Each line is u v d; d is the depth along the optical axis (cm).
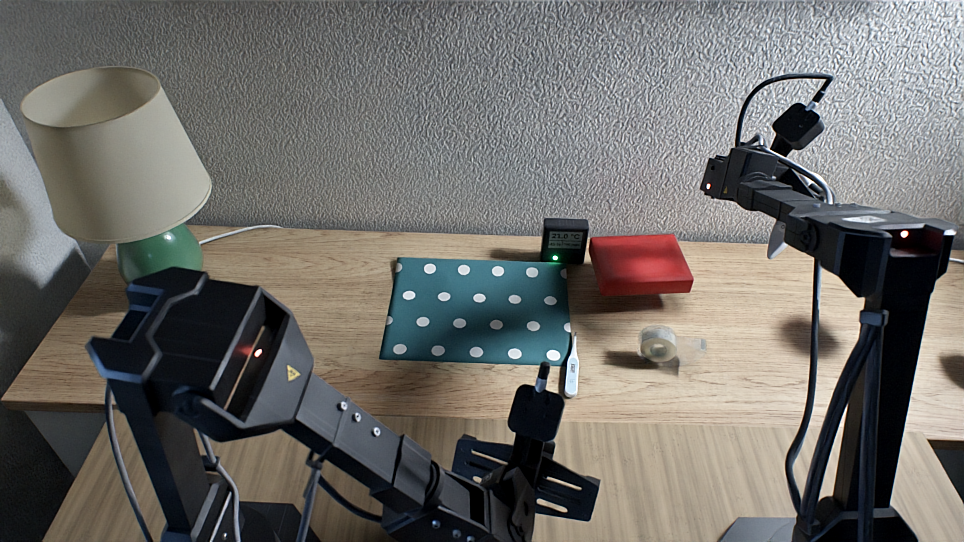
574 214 122.7
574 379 98.0
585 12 97.7
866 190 116.2
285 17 100.3
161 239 102.7
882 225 54.5
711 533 77.6
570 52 101.8
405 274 115.7
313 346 103.9
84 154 85.5
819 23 97.3
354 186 120.7
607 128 110.3
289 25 101.1
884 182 115.0
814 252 58.7
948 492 81.8
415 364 101.3
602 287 106.0
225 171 119.8
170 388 39.7
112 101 100.0
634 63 102.6
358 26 100.7
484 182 118.8
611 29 99.2
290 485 81.9
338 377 99.4
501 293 112.8
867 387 55.0
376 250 121.1
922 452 85.9
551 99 107.3
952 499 81.1
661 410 95.2
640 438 87.1
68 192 88.8
